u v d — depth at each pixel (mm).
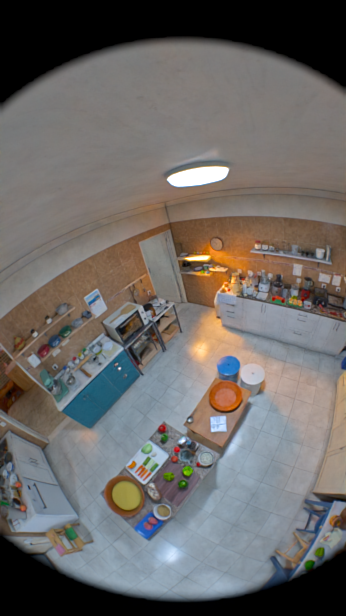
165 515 758
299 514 754
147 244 4037
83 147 162
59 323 2095
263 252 2459
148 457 1236
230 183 1343
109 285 2688
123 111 104
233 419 1716
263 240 2531
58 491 1169
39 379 1895
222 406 1870
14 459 999
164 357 3324
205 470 1086
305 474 1148
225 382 2069
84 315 2280
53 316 1996
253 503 1087
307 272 2352
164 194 1508
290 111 98
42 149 106
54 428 2253
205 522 1008
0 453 1019
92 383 2155
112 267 2642
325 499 753
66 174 237
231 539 753
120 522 1025
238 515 1006
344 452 850
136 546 737
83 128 110
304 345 2588
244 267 3098
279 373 2458
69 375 2171
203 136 241
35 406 2682
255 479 1337
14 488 645
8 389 2611
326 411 1678
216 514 1076
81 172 268
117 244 2588
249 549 578
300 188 1552
